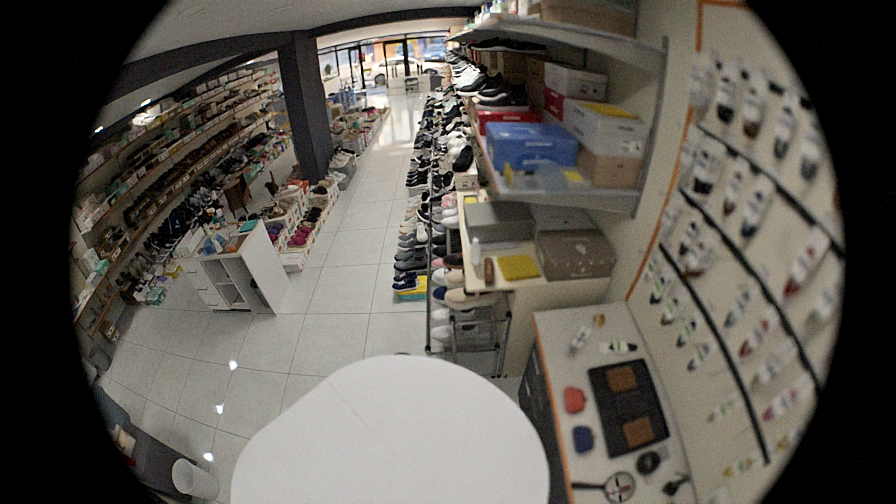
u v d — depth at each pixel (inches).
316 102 138.98
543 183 43.06
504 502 30.77
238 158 190.59
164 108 100.59
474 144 83.73
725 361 22.74
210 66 98.33
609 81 44.20
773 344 15.62
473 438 38.64
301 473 32.67
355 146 193.49
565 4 28.73
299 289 103.28
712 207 25.38
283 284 100.10
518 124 48.71
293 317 93.19
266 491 28.96
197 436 54.54
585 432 31.70
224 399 66.69
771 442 12.17
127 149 86.28
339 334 88.42
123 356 67.97
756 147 16.60
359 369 47.69
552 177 44.64
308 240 119.09
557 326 46.24
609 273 53.22
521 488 32.18
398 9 107.79
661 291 34.40
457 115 113.61
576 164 47.44
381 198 150.14
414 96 364.27
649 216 40.42
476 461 35.86
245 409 65.63
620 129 35.55
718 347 24.34
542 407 41.60
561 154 44.63
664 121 32.27
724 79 16.47
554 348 43.20
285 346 84.09
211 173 165.70
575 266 51.21
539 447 36.75
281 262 108.54
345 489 31.77
